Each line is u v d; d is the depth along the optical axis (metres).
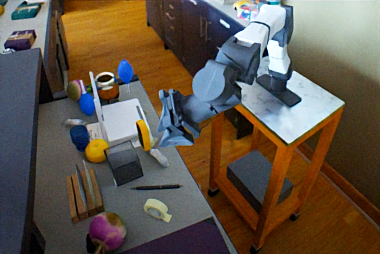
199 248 0.474
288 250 1.107
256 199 1.091
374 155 1.190
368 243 1.121
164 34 2.896
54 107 0.877
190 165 1.595
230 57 0.506
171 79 2.470
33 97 0.617
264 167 1.255
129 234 0.511
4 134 0.496
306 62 1.556
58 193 0.583
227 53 0.511
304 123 0.833
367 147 1.225
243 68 0.492
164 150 0.749
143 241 0.499
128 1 4.406
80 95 0.888
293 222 1.236
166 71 2.588
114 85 0.889
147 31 3.391
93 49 2.909
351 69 1.275
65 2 4.288
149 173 0.669
